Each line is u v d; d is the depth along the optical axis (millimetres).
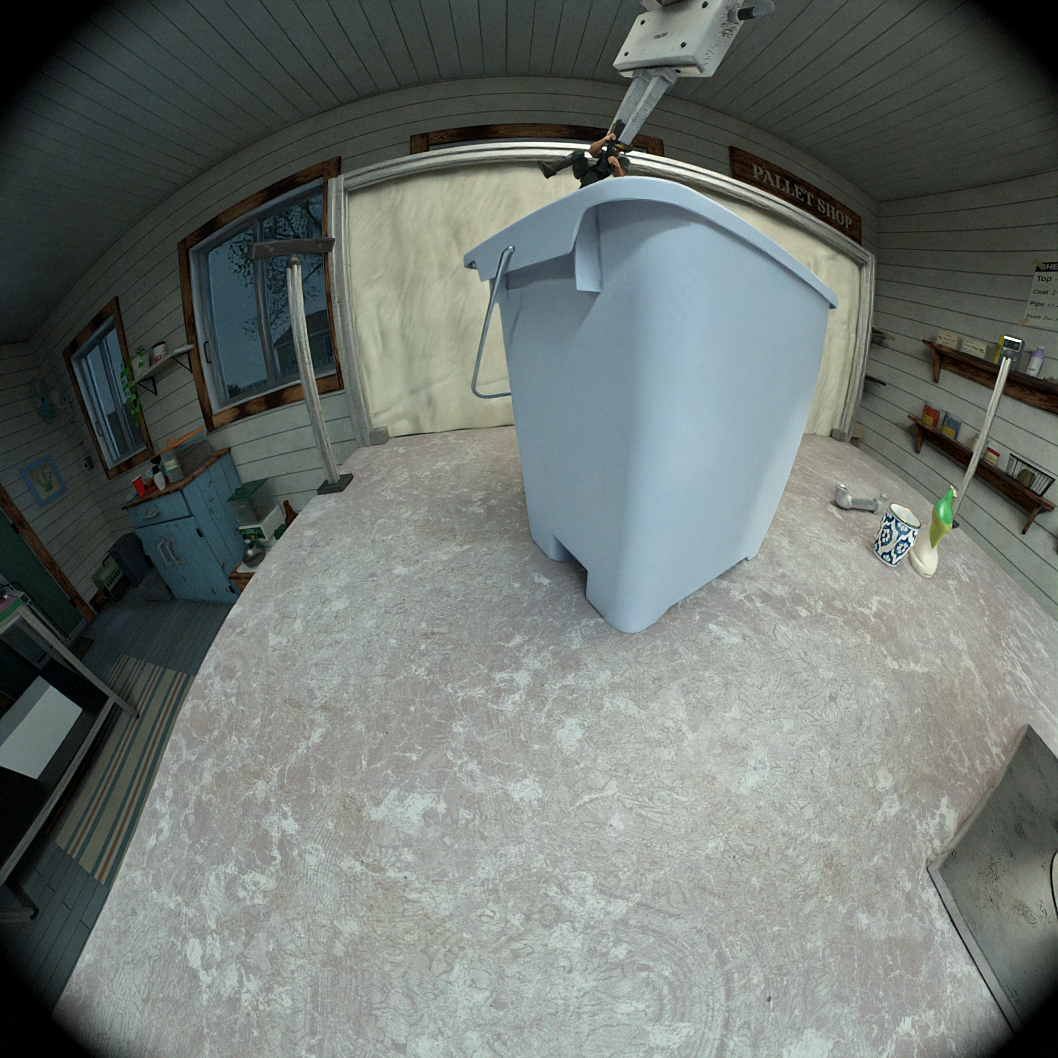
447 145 661
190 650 1075
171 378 932
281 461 1378
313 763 187
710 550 290
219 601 1382
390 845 146
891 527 324
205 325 891
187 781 125
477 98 511
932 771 102
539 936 98
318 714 226
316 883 104
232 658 256
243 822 121
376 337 653
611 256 145
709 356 160
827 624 282
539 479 345
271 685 240
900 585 306
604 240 142
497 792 189
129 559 1254
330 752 199
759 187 737
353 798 171
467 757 211
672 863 135
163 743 608
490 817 173
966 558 318
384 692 253
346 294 540
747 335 165
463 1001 52
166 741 624
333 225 428
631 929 97
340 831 146
